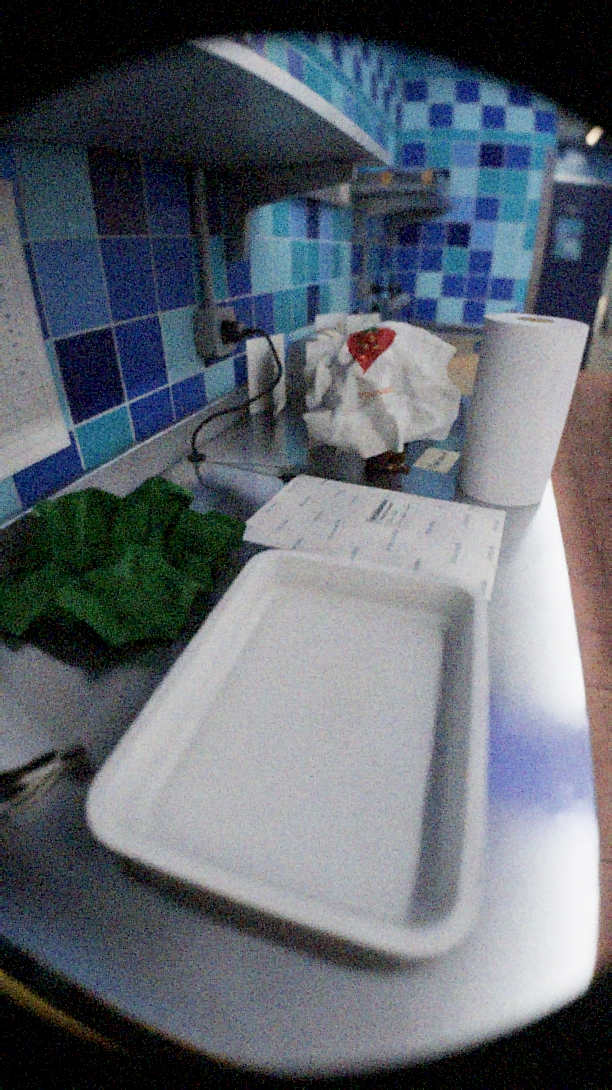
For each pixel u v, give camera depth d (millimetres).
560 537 544
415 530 524
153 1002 197
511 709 344
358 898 239
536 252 1779
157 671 385
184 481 696
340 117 465
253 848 264
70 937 222
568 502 2483
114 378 613
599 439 3312
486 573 482
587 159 4073
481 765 265
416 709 345
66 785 299
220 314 747
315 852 262
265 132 483
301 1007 197
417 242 1932
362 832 271
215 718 343
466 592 403
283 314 1069
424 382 602
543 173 1604
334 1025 189
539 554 515
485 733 283
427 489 655
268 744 324
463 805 250
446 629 415
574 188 4278
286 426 895
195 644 355
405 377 604
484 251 1855
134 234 580
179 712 327
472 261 1894
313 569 452
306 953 218
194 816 281
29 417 495
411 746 319
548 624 420
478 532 530
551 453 575
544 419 540
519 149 1586
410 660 386
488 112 1542
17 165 398
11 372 461
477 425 589
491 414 564
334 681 370
